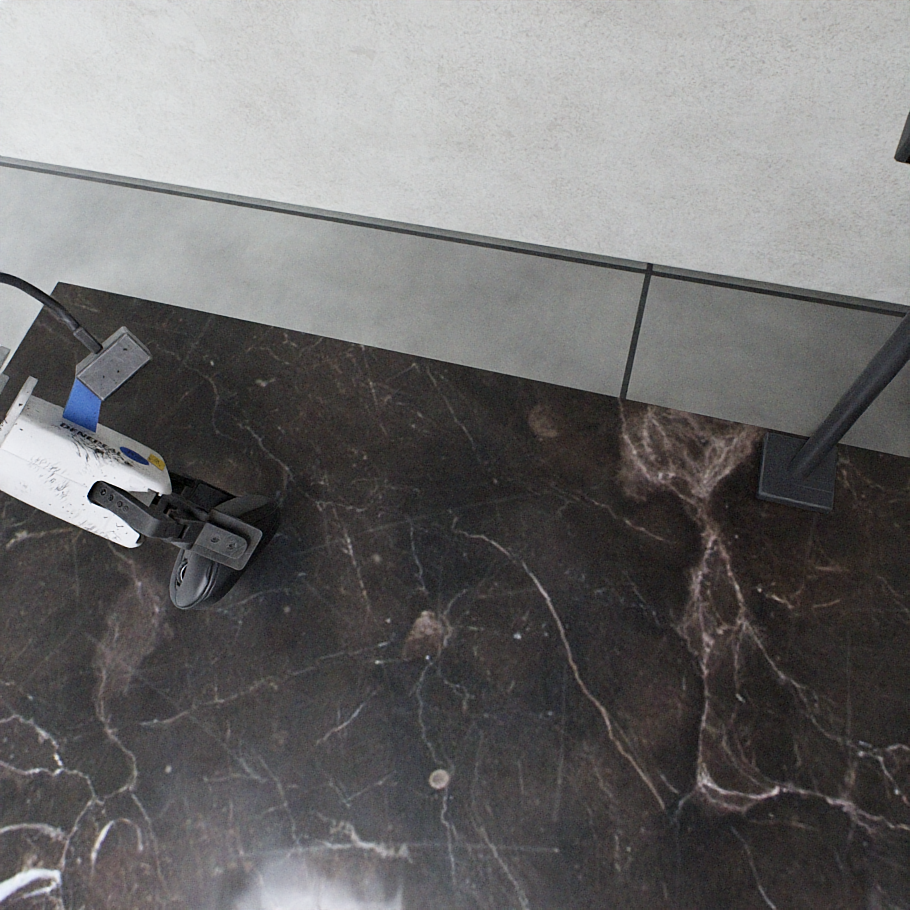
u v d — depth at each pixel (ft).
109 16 5.254
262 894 1.740
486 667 1.924
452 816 1.784
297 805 1.815
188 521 1.545
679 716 1.845
